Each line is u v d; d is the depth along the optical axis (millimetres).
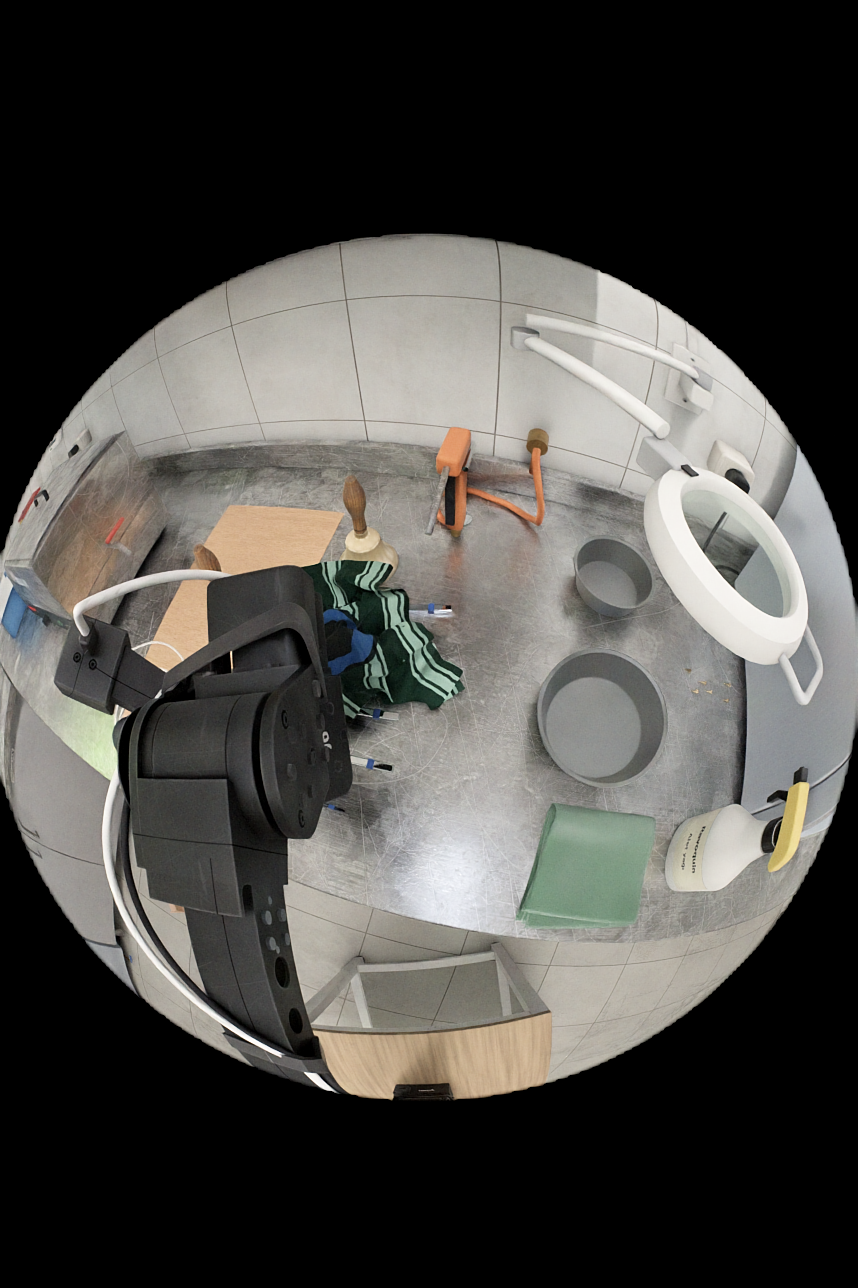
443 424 568
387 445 616
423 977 1076
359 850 440
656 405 404
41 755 731
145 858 115
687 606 225
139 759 131
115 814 1123
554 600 556
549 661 521
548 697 483
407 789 467
